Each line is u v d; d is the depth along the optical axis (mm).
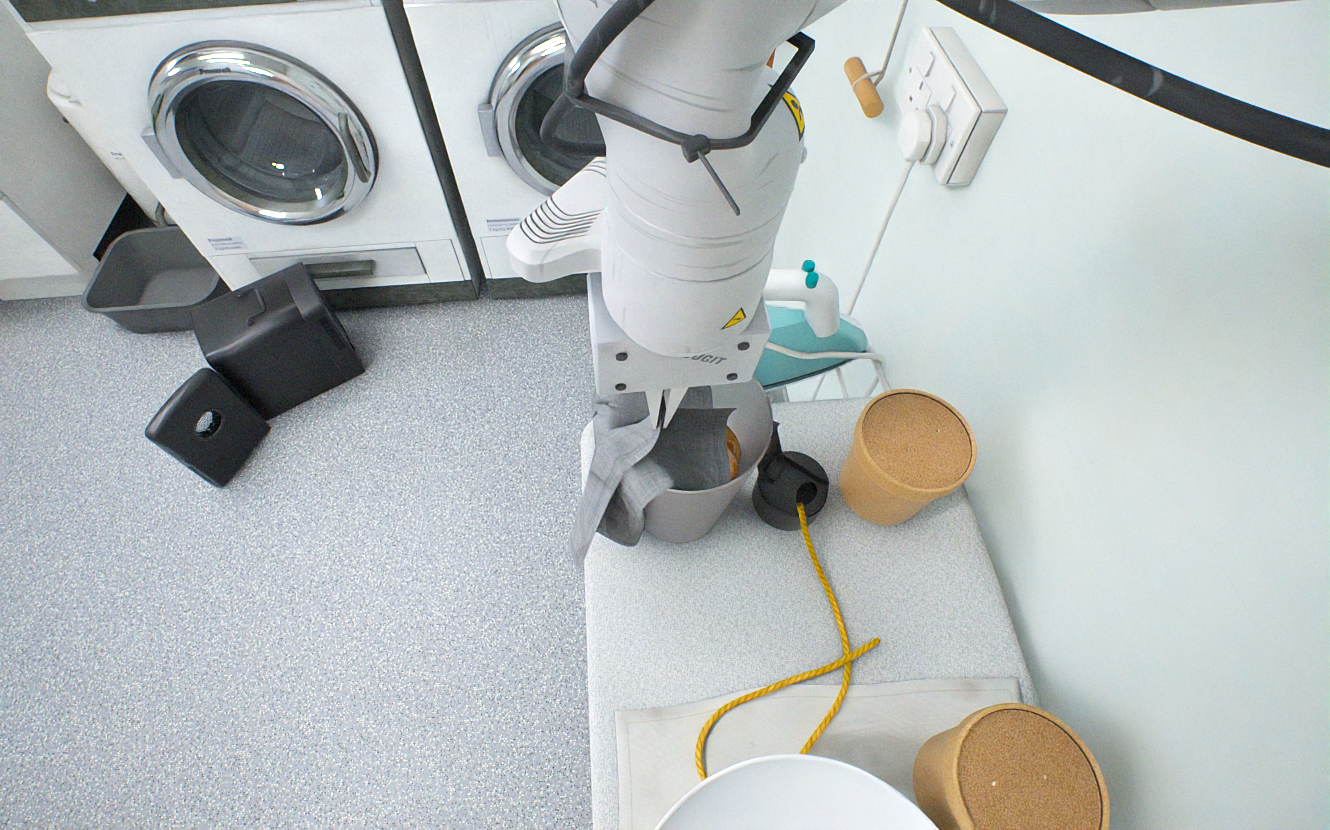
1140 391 428
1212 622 379
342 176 1417
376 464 1594
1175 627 407
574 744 1259
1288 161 317
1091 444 478
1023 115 530
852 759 489
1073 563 505
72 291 1884
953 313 673
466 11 1161
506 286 1820
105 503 1528
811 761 413
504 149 1377
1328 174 298
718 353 325
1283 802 336
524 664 1341
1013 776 396
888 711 507
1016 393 571
